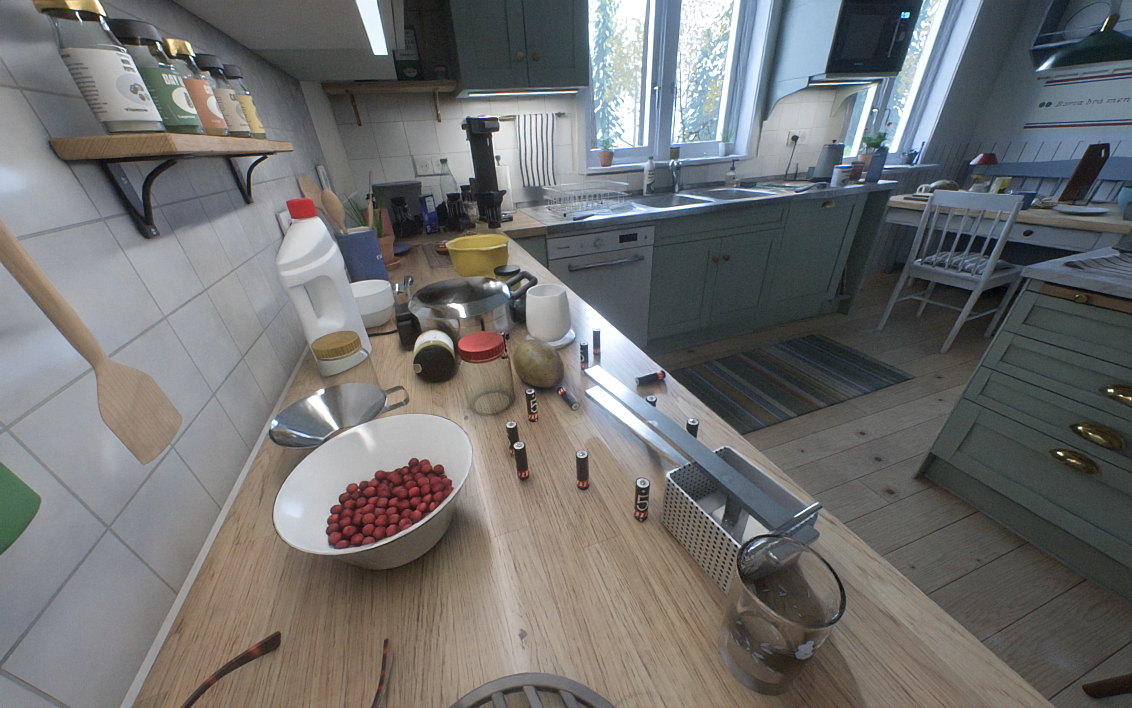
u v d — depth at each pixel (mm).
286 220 811
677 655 291
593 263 1932
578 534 385
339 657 303
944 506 1419
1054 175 2819
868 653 286
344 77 1235
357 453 426
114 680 279
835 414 1899
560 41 1720
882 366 2233
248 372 551
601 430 520
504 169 2046
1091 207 2067
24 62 318
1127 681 869
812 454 1678
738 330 2673
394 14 695
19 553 241
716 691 271
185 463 394
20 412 259
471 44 1617
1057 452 1122
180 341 427
